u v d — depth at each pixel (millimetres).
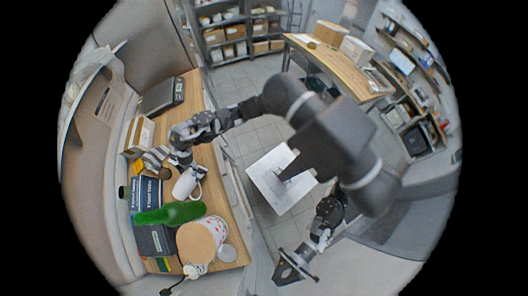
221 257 336
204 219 327
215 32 1486
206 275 320
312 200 1219
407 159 1288
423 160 921
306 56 932
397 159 1330
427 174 642
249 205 1155
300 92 219
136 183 343
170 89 624
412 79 981
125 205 385
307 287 527
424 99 752
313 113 207
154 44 491
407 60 855
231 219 408
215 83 1999
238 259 346
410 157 1223
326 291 411
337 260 673
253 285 311
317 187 1273
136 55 470
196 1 907
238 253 356
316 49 896
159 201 407
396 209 895
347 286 361
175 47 594
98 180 275
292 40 981
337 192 333
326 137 168
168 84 650
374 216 146
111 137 420
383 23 882
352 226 1055
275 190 835
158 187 425
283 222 1144
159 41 494
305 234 1077
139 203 313
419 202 613
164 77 747
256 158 1431
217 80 2032
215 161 504
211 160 501
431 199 445
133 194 325
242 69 2140
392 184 139
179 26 481
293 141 270
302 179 868
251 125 1611
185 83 726
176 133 285
